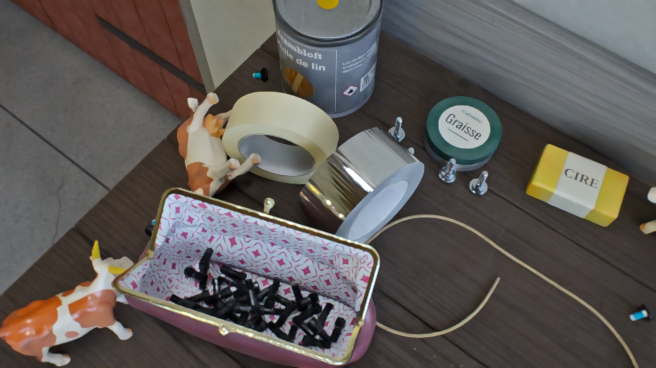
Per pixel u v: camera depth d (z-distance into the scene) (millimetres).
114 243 602
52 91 1771
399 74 702
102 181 1629
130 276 479
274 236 531
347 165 506
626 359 549
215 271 586
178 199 513
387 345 555
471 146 620
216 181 592
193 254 575
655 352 552
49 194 1611
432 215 613
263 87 693
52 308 492
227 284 580
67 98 1759
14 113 1734
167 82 1552
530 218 615
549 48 585
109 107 1744
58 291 579
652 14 511
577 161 614
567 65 586
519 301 574
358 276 493
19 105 1747
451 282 583
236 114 562
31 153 1671
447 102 646
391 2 681
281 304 566
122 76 1766
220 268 580
